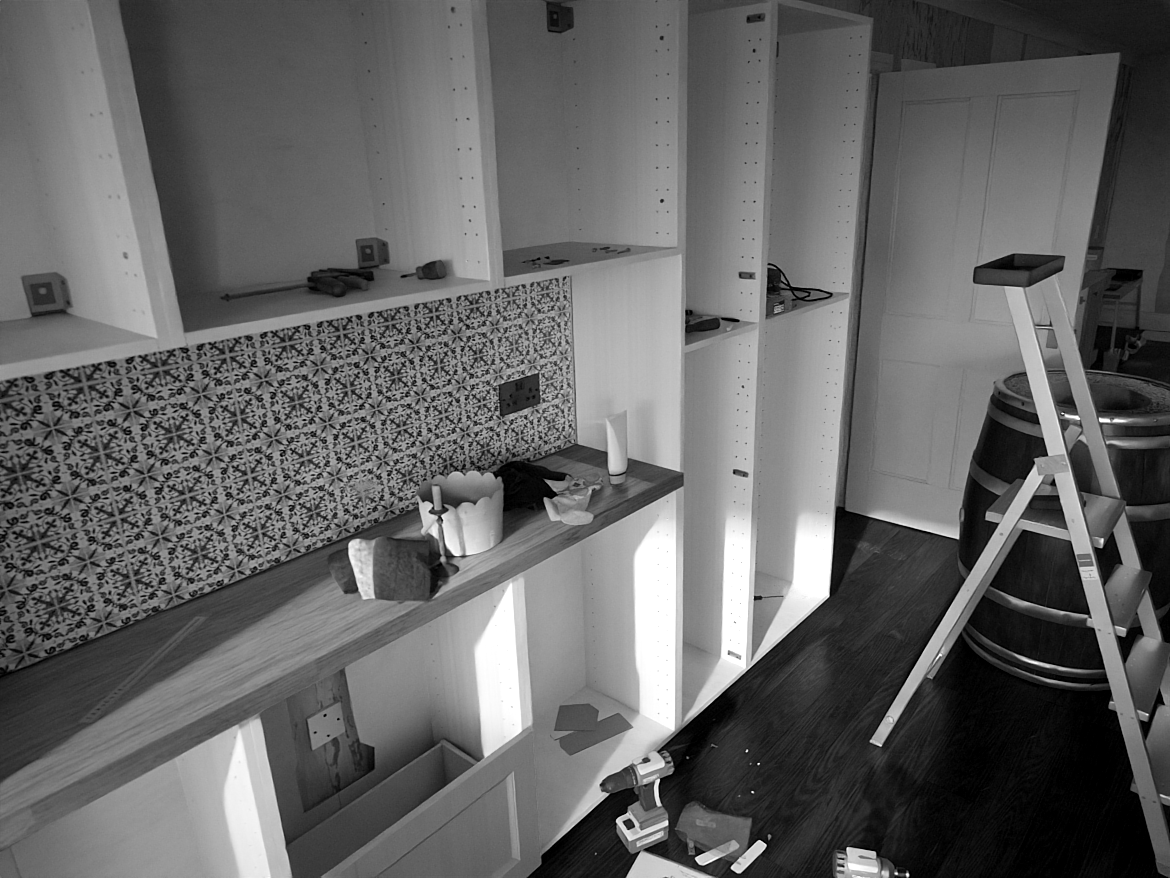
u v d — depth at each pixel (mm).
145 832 1585
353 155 1636
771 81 2105
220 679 1331
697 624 2772
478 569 1661
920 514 3787
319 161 1584
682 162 1887
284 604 1552
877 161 3480
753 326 2288
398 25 1491
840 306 2760
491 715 1918
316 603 1552
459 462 2040
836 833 2146
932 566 3488
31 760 1161
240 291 1472
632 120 1923
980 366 3437
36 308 1276
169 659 1389
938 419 3613
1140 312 7670
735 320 2309
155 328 1087
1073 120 2995
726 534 2584
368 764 2020
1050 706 2603
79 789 1117
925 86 3280
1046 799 2236
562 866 2072
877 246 3578
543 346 2187
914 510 3801
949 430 3594
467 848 1770
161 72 1345
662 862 2075
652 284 2037
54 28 1039
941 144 3312
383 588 1536
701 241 2354
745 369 2372
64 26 1017
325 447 1741
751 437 2422
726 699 2684
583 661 2583
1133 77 7215
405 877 1641
